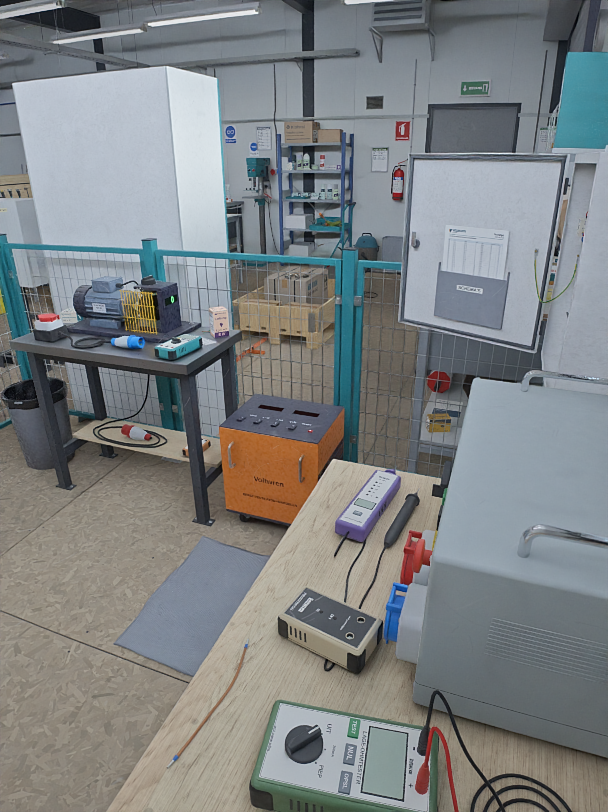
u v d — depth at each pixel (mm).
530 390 920
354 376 2285
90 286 2330
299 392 3635
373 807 498
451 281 1706
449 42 6349
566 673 539
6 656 1692
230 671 698
